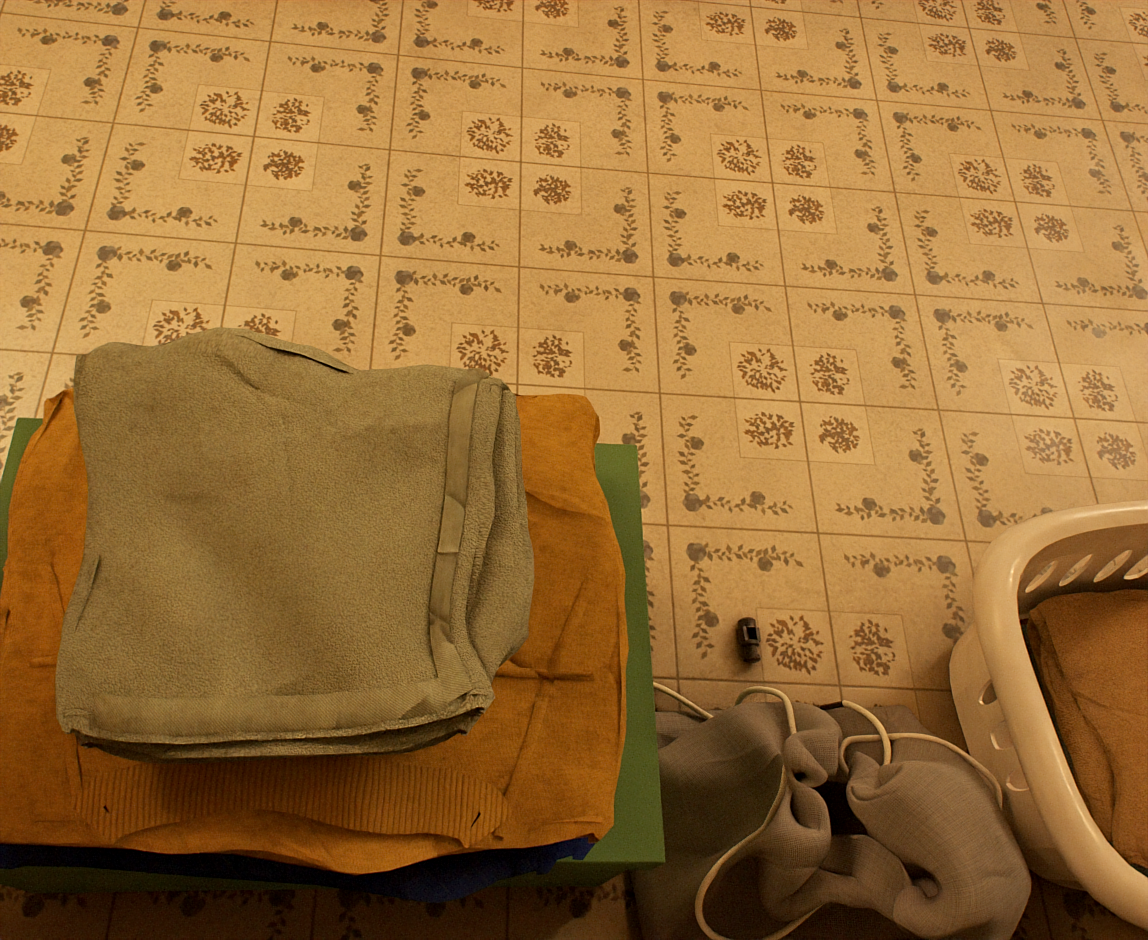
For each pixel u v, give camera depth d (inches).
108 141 33.34
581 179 35.10
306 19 36.99
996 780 24.62
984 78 39.90
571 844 18.04
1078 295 35.29
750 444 30.96
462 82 36.52
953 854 20.29
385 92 35.84
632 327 32.47
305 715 15.11
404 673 15.33
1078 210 37.18
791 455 30.95
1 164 32.40
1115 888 21.06
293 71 35.76
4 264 30.72
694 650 27.69
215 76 35.20
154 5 36.39
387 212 33.41
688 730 26.27
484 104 36.16
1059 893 25.93
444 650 15.58
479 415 16.96
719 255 34.27
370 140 34.74
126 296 30.72
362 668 15.22
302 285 31.68
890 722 26.32
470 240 33.30
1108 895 21.14
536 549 18.60
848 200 36.11
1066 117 39.41
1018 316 34.55
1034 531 24.65
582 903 24.45
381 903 23.93
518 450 17.37
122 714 14.73
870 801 21.64
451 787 16.76
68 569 17.76
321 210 33.12
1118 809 24.96
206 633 15.17
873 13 40.92
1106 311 35.10
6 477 20.85
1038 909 25.68
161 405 16.36
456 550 16.06
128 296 30.73
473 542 16.28
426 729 15.44
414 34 37.32
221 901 23.57
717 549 29.18
